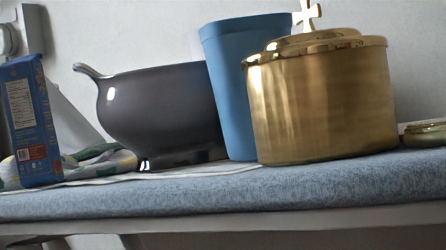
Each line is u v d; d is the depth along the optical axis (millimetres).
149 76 536
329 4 780
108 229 495
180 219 443
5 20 1174
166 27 961
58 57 1140
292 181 371
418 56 715
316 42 388
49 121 604
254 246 892
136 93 537
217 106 506
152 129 542
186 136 548
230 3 878
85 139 916
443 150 348
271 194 380
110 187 486
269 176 383
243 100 480
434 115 709
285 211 386
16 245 633
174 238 994
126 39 1020
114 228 490
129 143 568
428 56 707
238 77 478
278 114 401
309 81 391
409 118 728
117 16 1029
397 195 338
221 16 891
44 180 599
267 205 384
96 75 567
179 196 429
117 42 1035
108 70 1056
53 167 597
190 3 926
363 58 395
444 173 325
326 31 404
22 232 574
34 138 598
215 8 896
